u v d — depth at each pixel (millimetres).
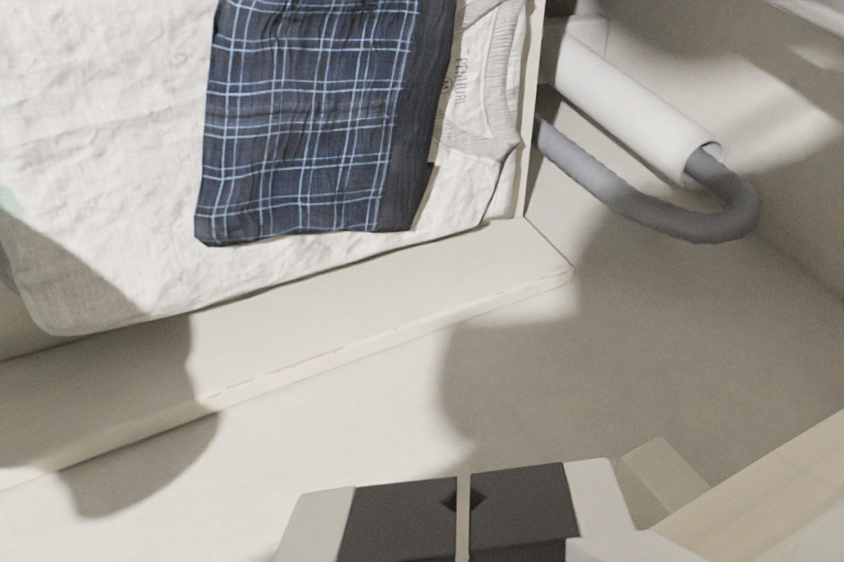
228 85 485
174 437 545
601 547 73
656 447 542
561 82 882
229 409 567
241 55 481
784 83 777
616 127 823
